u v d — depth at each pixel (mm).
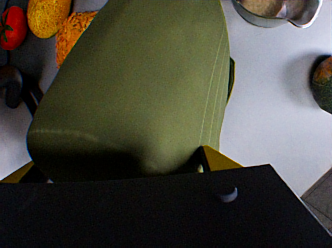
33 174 73
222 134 309
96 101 81
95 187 51
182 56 126
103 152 76
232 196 56
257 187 63
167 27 123
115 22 108
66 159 71
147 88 98
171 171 97
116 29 104
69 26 196
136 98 92
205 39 157
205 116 141
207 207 53
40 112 72
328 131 340
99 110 80
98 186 52
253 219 51
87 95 80
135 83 95
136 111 89
